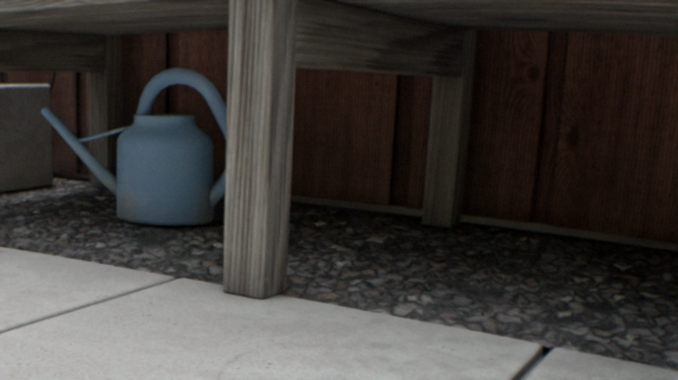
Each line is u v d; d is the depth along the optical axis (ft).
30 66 4.343
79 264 3.006
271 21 2.267
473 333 2.233
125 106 5.096
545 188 3.793
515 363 1.997
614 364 1.999
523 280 2.898
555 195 3.742
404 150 4.164
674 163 3.391
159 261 3.066
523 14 2.658
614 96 3.467
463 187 3.892
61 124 3.970
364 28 2.758
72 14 3.218
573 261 3.214
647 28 2.783
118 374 1.899
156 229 3.722
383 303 2.556
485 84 3.797
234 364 1.972
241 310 2.426
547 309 2.500
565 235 3.979
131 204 3.788
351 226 3.912
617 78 3.438
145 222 3.774
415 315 2.419
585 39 3.472
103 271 2.900
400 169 4.204
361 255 3.221
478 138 3.889
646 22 2.568
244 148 2.429
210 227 3.782
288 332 2.222
